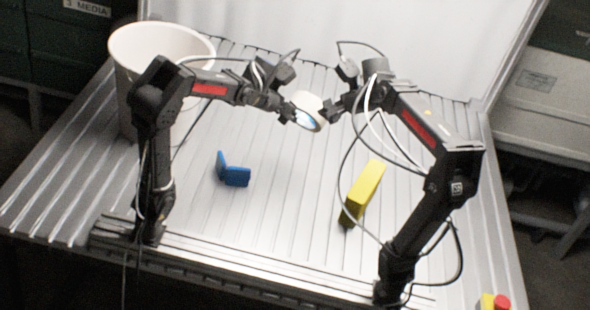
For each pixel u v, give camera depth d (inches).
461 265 45.36
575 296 109.60
